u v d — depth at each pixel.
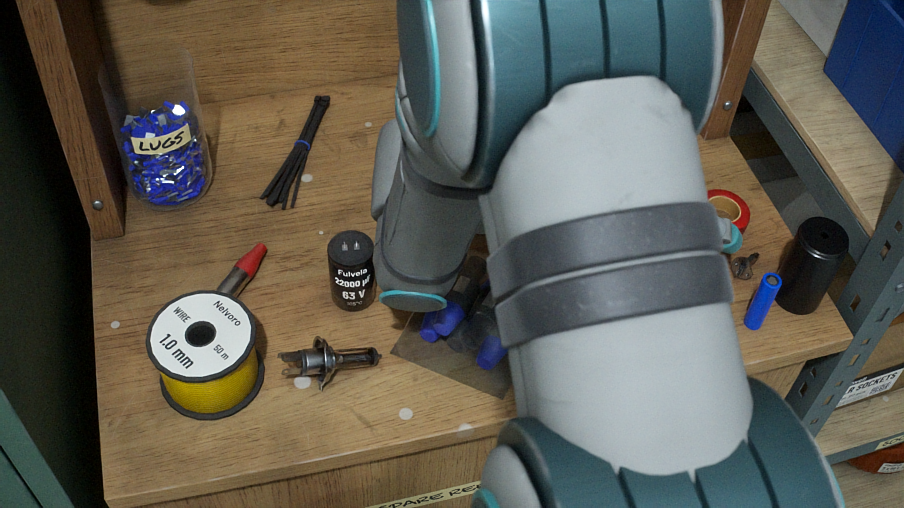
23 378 0.675
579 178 0.288
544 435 0.289
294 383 0.833
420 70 0.315
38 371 0.725
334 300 0.884
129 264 0.909
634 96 0.292
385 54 1.077
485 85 0.291
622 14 0.290
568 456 0.279
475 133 0.304
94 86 0.874
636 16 0.291
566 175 0.289
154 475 0.768
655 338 0.282
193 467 0.775
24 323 0.709
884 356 1.135
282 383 0.832
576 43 0.289
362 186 0.988
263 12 0.989
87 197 0.878
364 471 0.850
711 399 0.281
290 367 0.843
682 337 0.283
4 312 0.656
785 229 0.976
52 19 0.725
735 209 0.974
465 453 0.874
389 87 1.089
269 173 0.994
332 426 0.807
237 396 0.803
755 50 0.966
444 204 0.533
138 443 0.786
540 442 0.286
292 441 0.796
